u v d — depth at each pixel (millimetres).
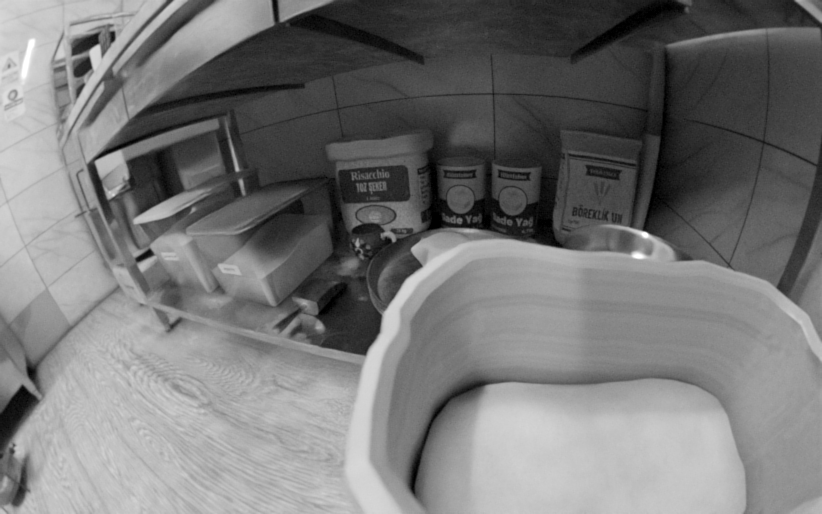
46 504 271
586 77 678
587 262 221
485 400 312
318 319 655
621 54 578
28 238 720
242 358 805
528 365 313
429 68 828
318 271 836
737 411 176
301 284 788
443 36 453
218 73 394
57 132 694
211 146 1133
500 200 842
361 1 242
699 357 224
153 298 844
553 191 960
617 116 713
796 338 108
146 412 630
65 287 1011
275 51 381
